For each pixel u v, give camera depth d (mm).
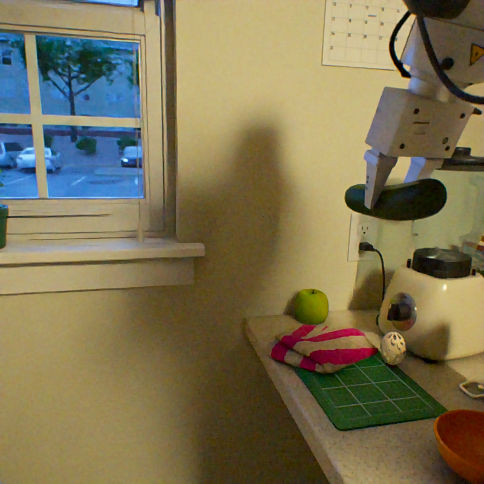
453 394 686
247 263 953
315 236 978
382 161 487
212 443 1038
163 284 903
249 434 1057
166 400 982
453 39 413
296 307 944
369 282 1040
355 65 905
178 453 1021
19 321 864
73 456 959
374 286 1046
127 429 975
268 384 1038
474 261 977
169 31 871
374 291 1050
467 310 778
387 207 519
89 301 889
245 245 943
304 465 1120
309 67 888
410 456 545
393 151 474
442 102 464
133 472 1004
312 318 924
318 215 968
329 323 951
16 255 792
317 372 728
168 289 923
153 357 951
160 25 875
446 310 765
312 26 870
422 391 688
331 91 910
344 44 890
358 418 615
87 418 946
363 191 559
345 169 958
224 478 1069
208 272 936
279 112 894
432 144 494
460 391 695
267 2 839
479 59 421
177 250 863
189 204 893
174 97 897
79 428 947
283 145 912
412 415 625
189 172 878
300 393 678
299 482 1129
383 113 474
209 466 1051
